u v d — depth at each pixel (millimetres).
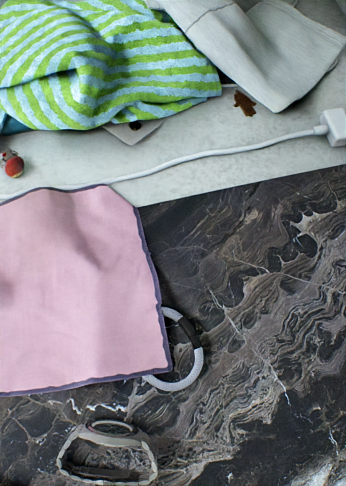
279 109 441
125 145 437
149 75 428
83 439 337
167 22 457
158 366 349
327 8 524
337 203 418
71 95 379
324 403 351
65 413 344
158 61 434
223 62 435
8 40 399
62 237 380
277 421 346
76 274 374
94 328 350
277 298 383
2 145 435
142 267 384
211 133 445
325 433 342
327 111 437
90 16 428
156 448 337
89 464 330
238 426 344
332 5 527
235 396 353
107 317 354
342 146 445
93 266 371
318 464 333
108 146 436
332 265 395
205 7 428
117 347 349
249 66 432
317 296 384
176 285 385
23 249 383
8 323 367
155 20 428
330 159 438
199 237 401
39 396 348
